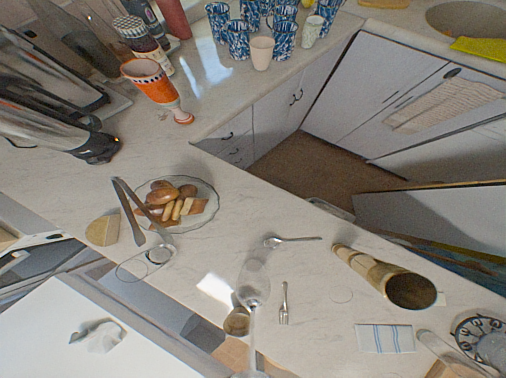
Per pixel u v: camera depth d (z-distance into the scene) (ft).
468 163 2.635
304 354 0.983
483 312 1.030
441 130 2.430
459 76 1.754
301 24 1.613
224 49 1.543
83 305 1.607
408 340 0.991
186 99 1.413
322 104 3.070
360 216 3.853
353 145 3.814
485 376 0.918
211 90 1.434
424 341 0.995
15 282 1.835
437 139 2.528
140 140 1.323
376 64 2.021
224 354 3.386
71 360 1.502
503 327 1.011
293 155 4.424
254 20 1.485
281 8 1.341
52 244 1.713
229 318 0.967
